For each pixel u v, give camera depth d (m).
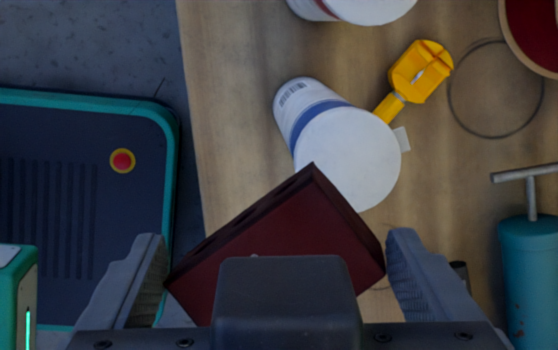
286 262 0.161
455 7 0.578
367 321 0.639
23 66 1.450
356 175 0.358
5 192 1.252
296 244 0.259
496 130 0.606
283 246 0.259
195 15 0.564
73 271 1.296
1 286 0.550
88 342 0.169
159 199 1.277
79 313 1.316
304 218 0.257
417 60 0.573
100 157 1.251
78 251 1.287
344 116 0.351
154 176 1.266
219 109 0.583
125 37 1.452
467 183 0.615
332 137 0.353
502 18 0.581
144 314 0.232
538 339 0.594
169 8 1.445
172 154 1.261
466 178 0.614
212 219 0.605
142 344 0.167
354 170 0.358
